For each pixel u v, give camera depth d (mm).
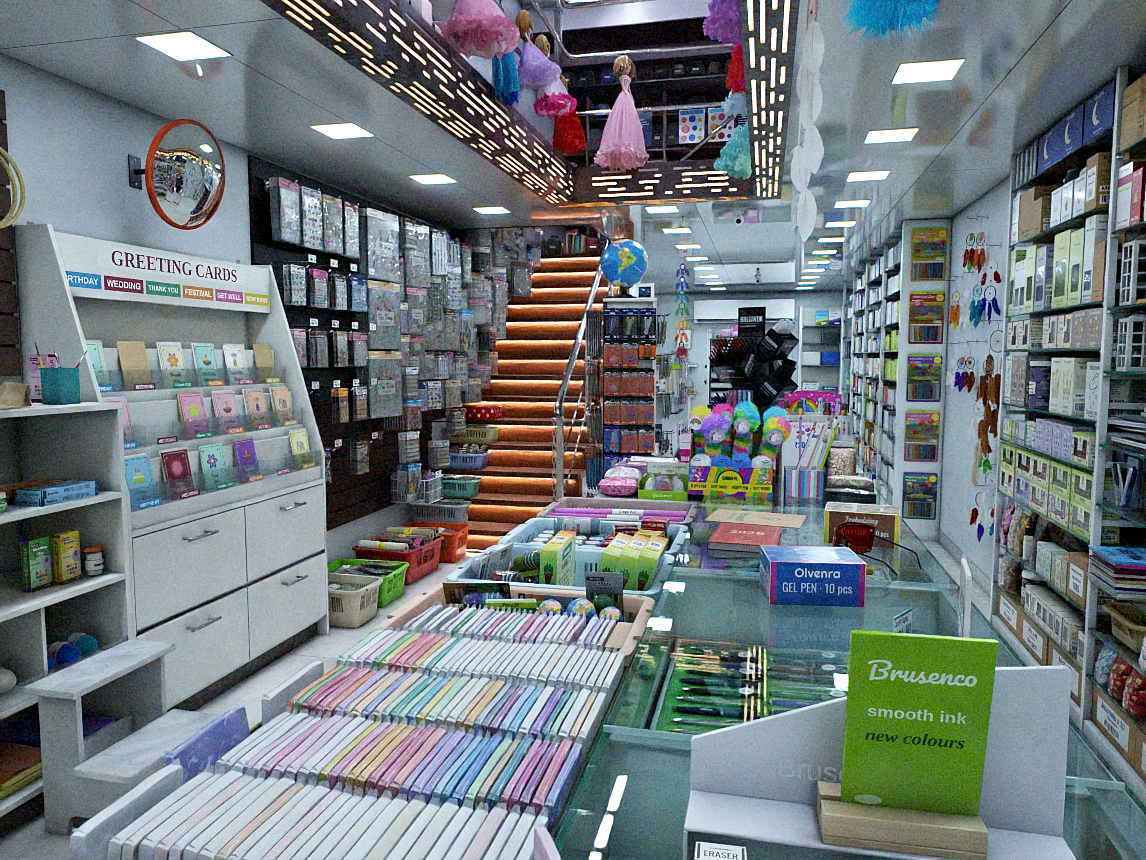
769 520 2079
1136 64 2603
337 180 4343
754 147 3629
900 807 559
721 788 619
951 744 539
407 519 5472
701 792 619
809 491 2428
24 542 2316
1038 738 562
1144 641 2407
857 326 8900
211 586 2962
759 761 610
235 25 2305
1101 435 2710
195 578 2877
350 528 4716
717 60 8019
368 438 4870
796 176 1992
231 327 3609
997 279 4271
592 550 1844
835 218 5518
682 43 7898
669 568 1689
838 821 551
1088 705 2788
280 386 3667
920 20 597
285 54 2527
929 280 5553
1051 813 564
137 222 3074
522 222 5702
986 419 4180
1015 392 3659
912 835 541
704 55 7886
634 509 2475
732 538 1799
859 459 8795
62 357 2568
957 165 3982
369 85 2815
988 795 573
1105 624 3007
